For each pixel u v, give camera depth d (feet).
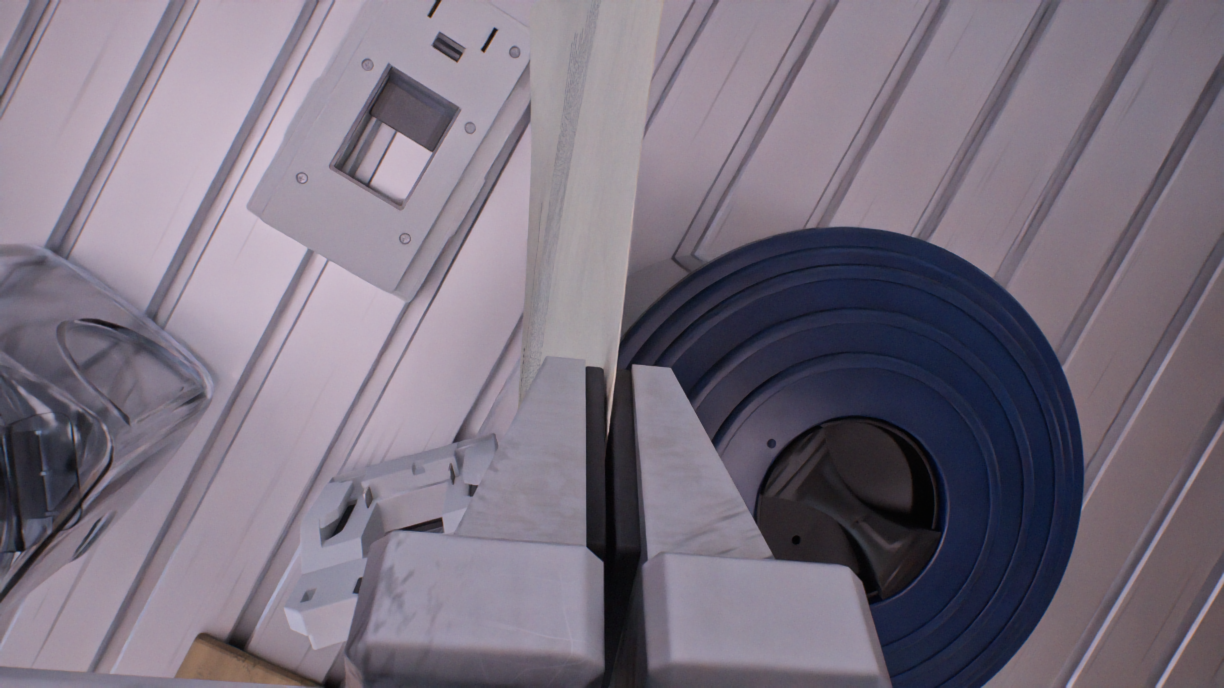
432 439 1.428
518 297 1.417
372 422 1.413
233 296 1.363
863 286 0.842
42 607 1.385
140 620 1.406
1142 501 1.603
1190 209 1.543
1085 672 1.632
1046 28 1.474
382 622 0.194
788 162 1.444
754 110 1.430
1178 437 1.596
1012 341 0.867
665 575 0.215
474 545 0.214
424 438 1.427
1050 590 0.926
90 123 1.307
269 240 1.359
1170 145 1.523
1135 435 1.584
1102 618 1.638
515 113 1.306
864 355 0.830
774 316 0.832
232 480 1.397
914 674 0.886
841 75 1.437
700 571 0.217
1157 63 1.502
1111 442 1.597
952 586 0.871
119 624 1.442
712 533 0.246
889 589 0.856
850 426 0.888
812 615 0.211
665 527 0.245
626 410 0.293
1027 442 0.871
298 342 1.383
